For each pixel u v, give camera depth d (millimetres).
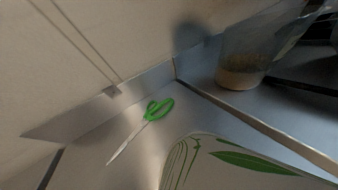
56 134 215
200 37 318
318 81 171
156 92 313
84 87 204
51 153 236
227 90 222
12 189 188
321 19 355
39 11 123
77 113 215
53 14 130
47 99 180
